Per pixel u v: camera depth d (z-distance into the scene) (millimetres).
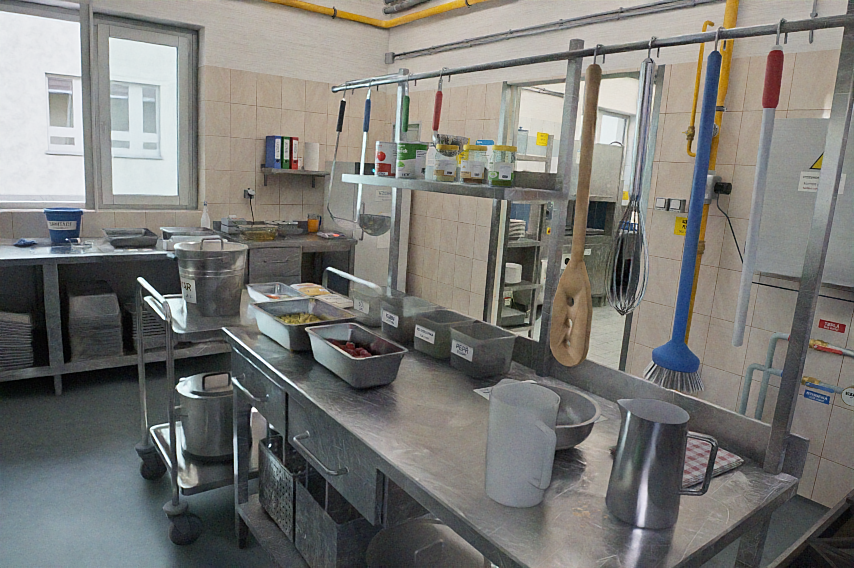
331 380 1573
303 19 4705
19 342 3206
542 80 3823
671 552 918
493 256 4330
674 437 954
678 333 1304
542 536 944
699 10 2938
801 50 2571
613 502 1016
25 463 2598
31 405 3195
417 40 4882
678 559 901
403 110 2076
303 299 2073
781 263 2558
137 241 3688
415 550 1527
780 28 1078
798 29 1063
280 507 1942
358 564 1664
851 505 965
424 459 1176
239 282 2275
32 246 3448
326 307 2031
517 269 4681
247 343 1838
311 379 1570
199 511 2359
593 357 4826
